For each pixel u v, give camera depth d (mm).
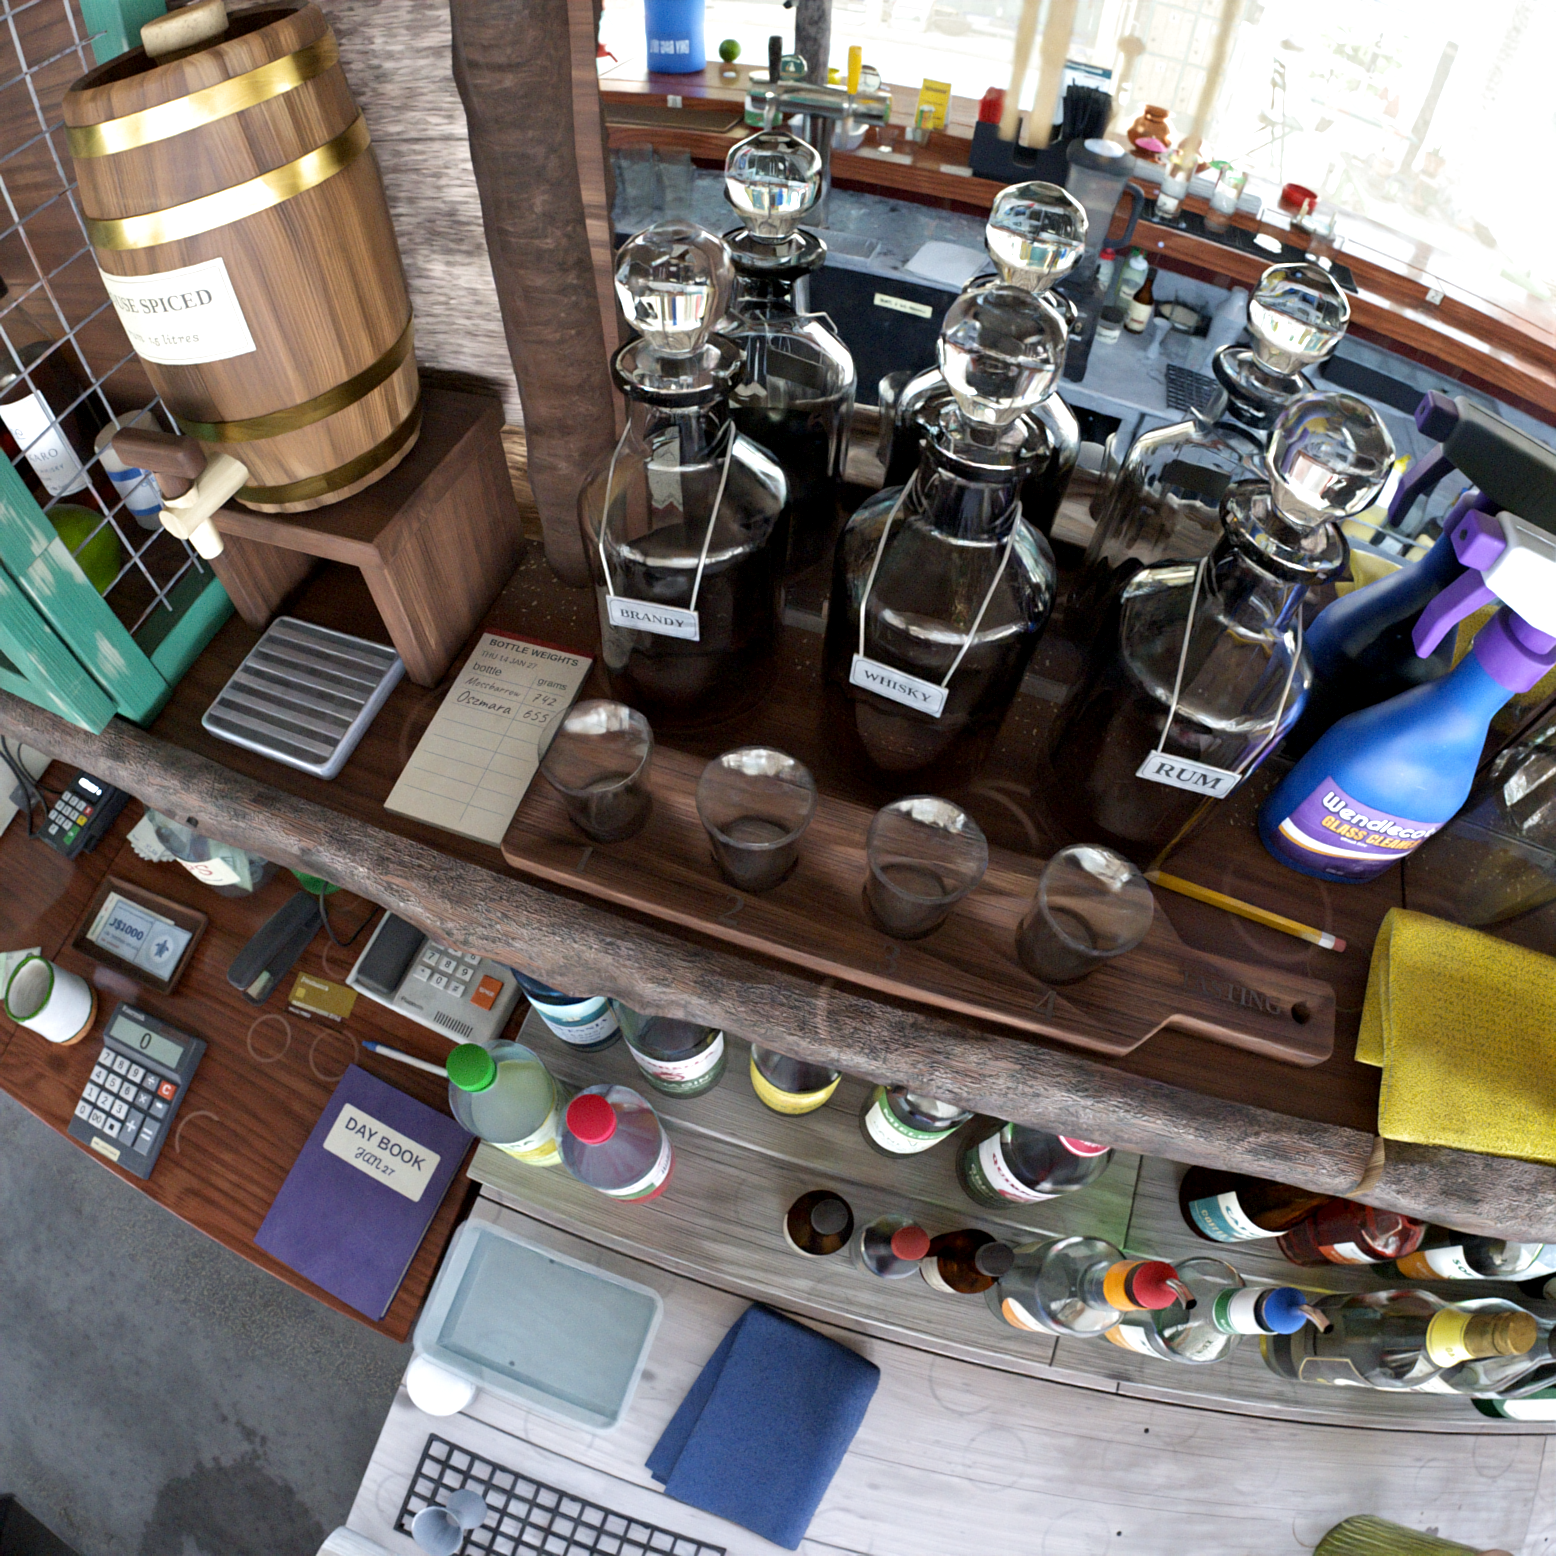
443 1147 853
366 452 368
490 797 425
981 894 397
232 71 213
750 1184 778
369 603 497
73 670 379
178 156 223
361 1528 619
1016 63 228
